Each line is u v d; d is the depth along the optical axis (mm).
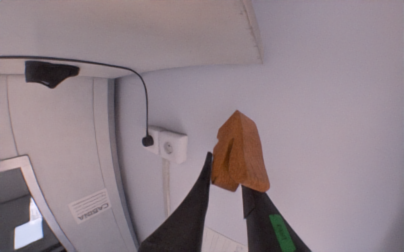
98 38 120
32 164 269
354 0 112
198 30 117
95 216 500
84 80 408
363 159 156
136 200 683
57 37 93
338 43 157
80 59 191
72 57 172
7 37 51
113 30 108
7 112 188
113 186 597
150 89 454
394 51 92
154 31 119
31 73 140
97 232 502
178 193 452
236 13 81
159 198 531
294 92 225
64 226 355
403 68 87
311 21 176
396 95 105
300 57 206
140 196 638
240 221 328
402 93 96
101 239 519
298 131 230
